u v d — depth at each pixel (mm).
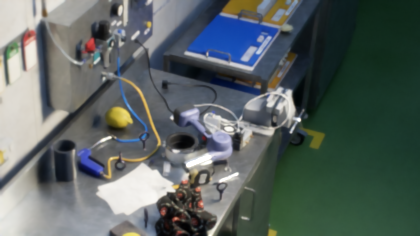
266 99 2862
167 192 2449
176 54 3264
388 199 3925
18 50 2326
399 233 3718
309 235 3671
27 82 2447
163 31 3432
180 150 2597
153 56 3397
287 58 3949
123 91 2985
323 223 3747
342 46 4749
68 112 2768
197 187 2546
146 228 2370
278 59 3277
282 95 2792
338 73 4938
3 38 2255
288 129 4040
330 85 4811
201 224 2341
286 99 2789
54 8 2486
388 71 4994
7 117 2389
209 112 2915
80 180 2543
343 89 4781
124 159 2637
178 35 3624
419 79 4932
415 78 4940
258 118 2828
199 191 2483
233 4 3639
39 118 2580
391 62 5094
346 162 4163
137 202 2466
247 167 2650
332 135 4365
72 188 2507
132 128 2802
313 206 3848
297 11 3665
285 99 2788
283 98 2793
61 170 2507
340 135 4369
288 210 3812
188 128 2822
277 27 3502
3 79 2312
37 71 2488
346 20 4626
